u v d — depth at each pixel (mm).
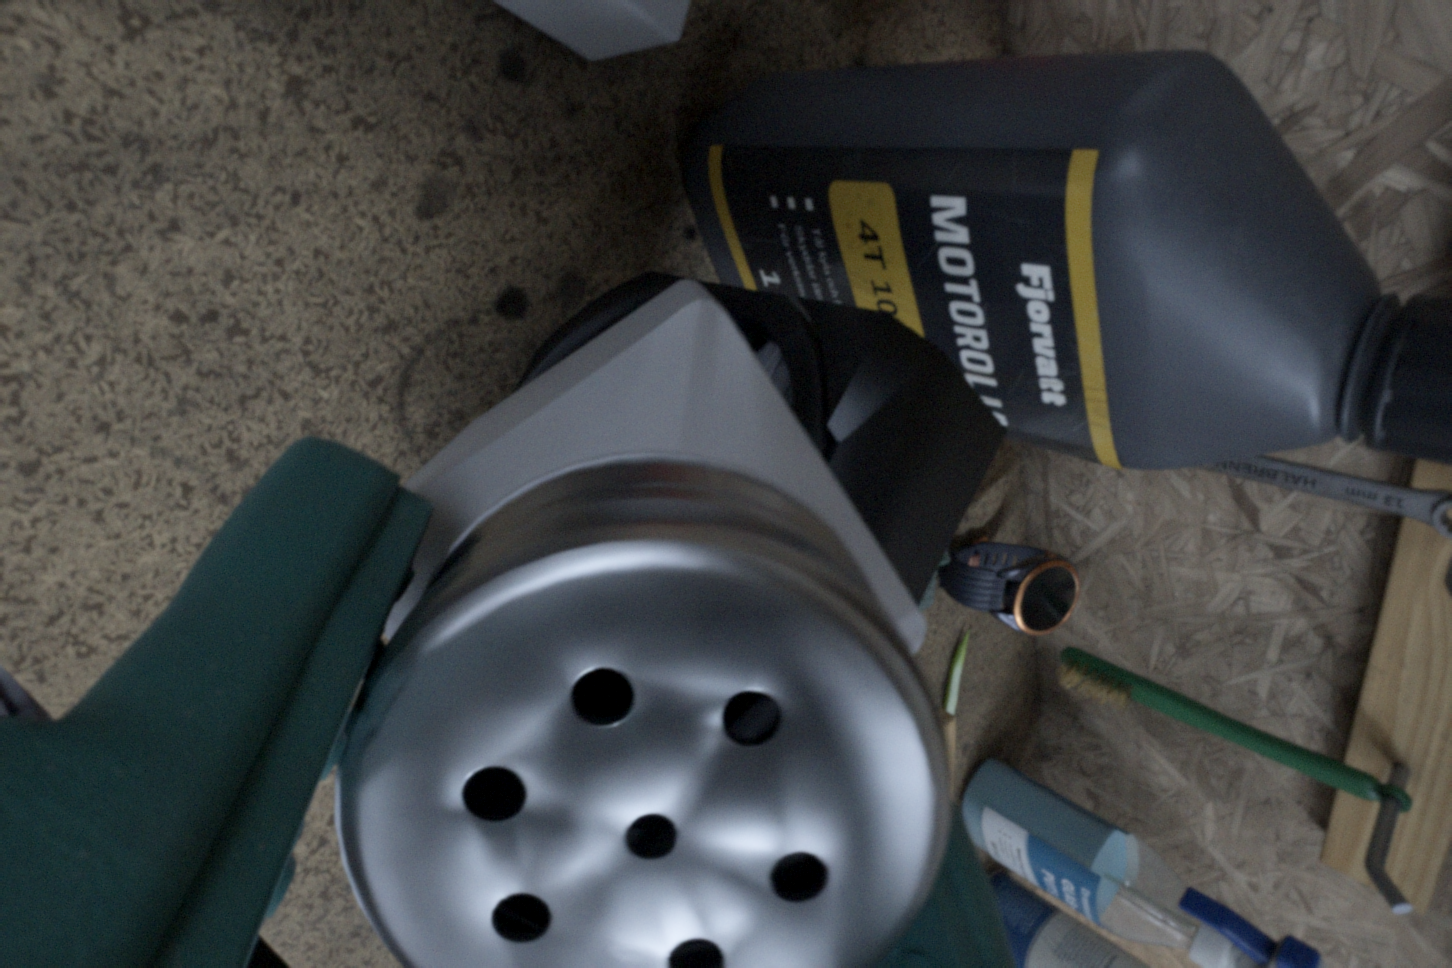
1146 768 629
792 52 337
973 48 409
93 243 208
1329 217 215
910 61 383
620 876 55
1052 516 567
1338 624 457
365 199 248
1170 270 208
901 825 56
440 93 254
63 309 208
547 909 69
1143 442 247
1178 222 203
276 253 236
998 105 232
